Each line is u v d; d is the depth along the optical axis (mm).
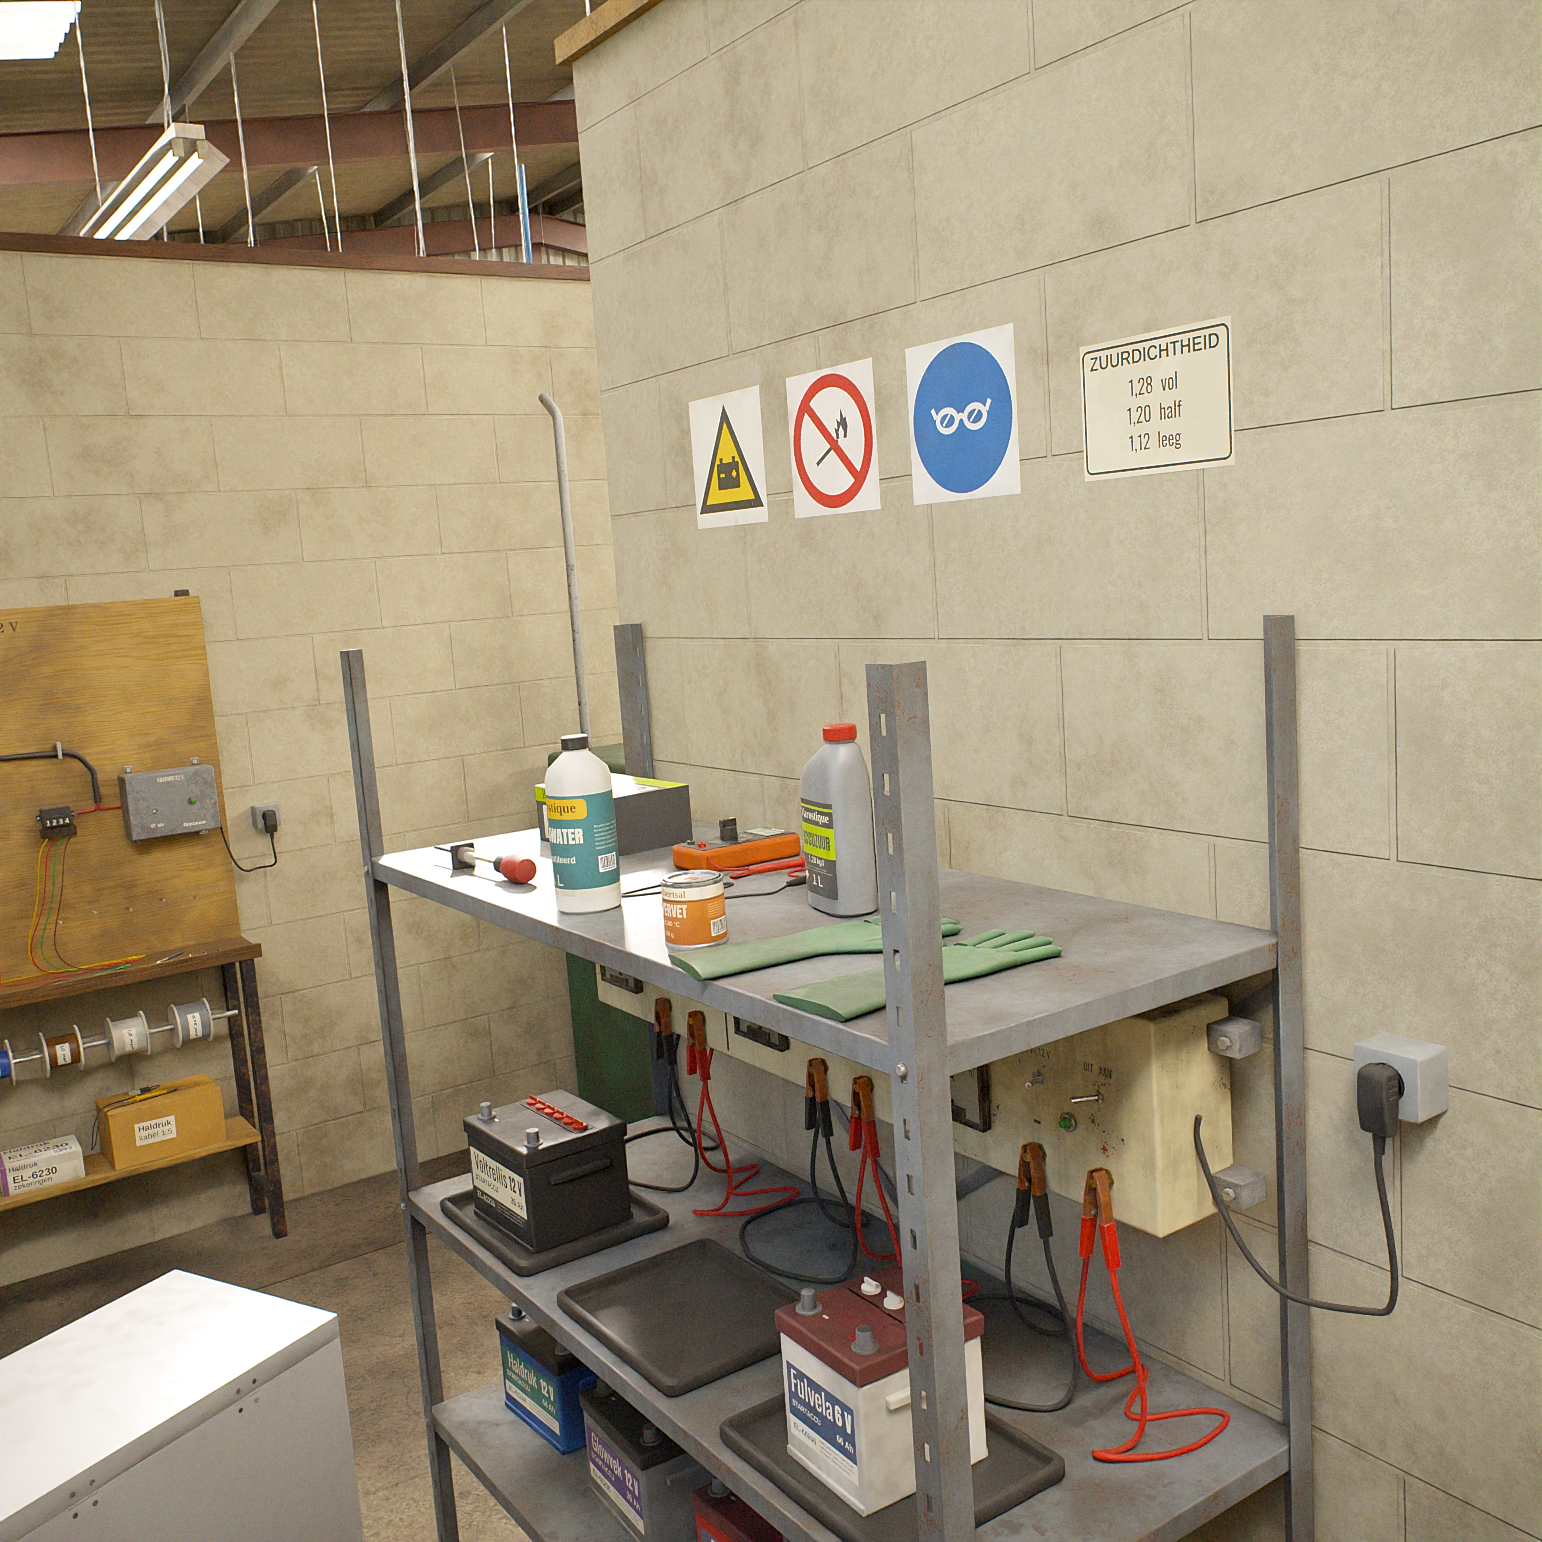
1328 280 1427
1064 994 1397
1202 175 1528
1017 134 1728
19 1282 4166
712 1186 2385
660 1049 2369
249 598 4389
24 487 4031
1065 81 1658
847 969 1533
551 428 4896
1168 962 1477
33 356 4019
